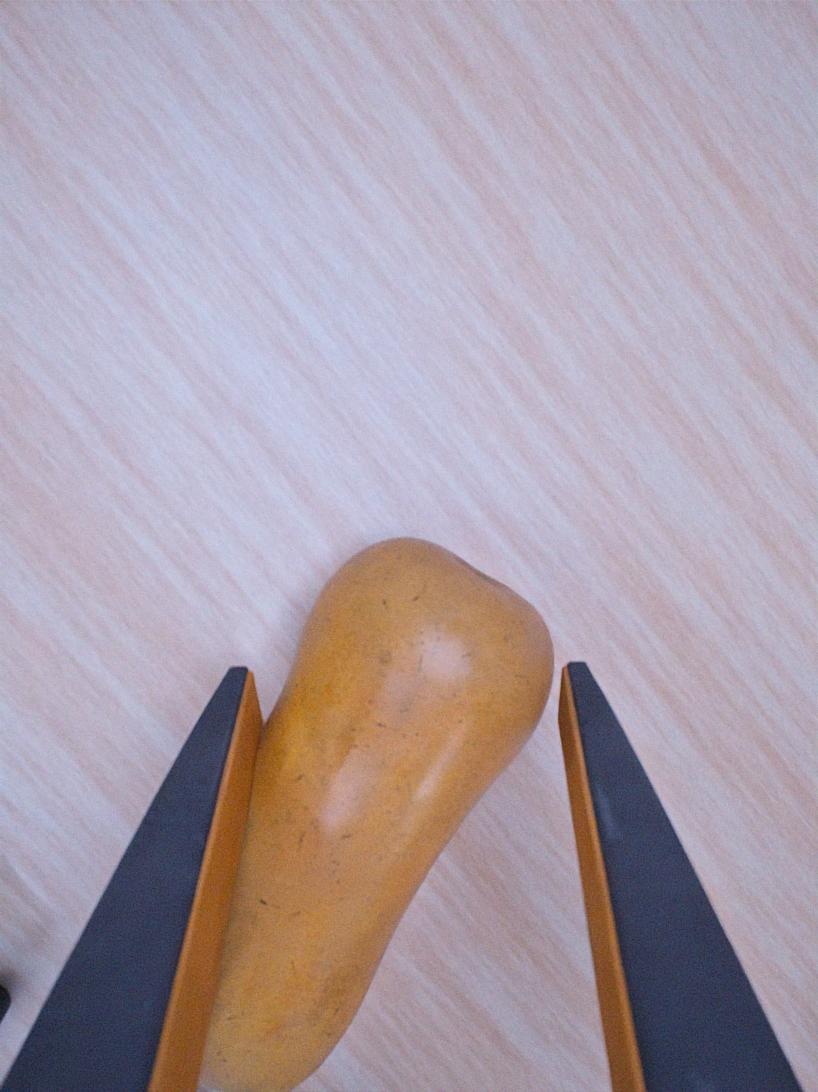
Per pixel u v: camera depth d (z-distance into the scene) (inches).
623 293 9.72
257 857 7.74
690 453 9.91
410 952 9.73
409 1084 9.80
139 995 5.69
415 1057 9.79
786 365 10.02
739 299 9.91
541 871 9.90
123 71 8.91
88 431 9.01
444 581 7.56
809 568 10.17
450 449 9.54
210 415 9.17
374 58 9.24
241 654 9.33
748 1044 5.30
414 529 9.52
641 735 9.99
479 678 7.36
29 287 8.87
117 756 9.20
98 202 8.93
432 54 9.32
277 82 9.12
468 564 8.67
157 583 9.18
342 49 9.19
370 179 9.29
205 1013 6.34
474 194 9.45
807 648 10.22
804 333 10.03
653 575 9.92
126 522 9.11
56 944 9.20
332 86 9.19
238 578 9.29
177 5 8.95
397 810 7.58
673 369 9.84
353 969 7.88
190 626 9.24
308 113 9.17
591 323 9.69
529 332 9.60
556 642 9.80
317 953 7.66
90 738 9.15
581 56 9.54
